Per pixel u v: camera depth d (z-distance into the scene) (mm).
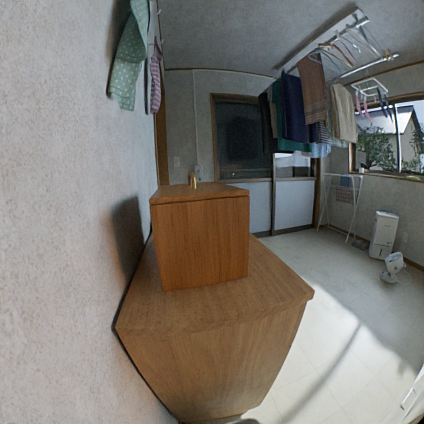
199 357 260
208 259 322
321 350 673
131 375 224
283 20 851
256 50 1394
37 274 99
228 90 1935
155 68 631
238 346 268
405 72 598
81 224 196
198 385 290
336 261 1571
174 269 311
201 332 243
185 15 879
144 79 627
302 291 276
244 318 249
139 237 509
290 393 481
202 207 299
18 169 85
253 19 912
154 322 236
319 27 791
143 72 594
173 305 278
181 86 1837
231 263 335
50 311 103
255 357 290
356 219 1975
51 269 122
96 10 132
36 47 62
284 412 387
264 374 325
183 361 257
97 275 220
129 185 446
